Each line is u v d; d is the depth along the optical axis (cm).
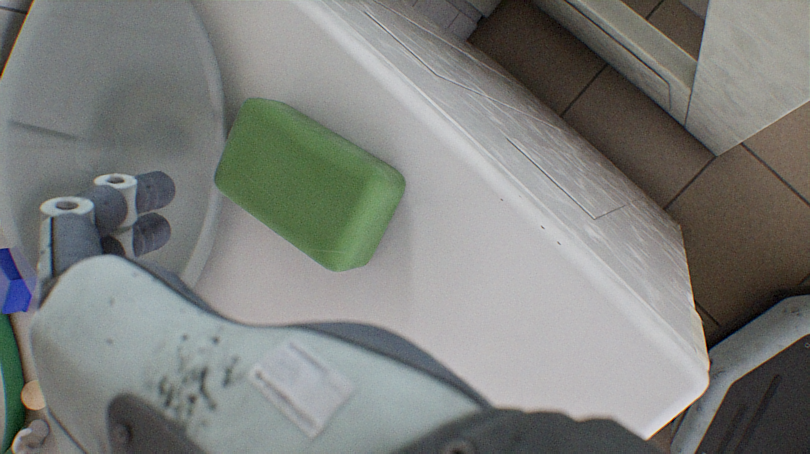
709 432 75.3
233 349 8.0
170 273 10.1
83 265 9.7
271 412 7.2
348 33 27.3
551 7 85.7
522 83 107.9
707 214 95.6
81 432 9.3
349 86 26.8
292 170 24.6
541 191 27.8
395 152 26.0
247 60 29.3
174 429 7.6
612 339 22.5
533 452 5.5
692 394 21.3
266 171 25.2
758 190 91.8
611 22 61.3
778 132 89.7
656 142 98.4
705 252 96.1
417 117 25.4
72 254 11.1
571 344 23.2
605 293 22.5
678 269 42.1
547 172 33.3
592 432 6.0
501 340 24.4
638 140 99.7
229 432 7.3
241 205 26.2
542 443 5.6
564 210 28.0
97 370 8.5
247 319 30.4
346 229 23.7
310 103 27.8
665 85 66.5
